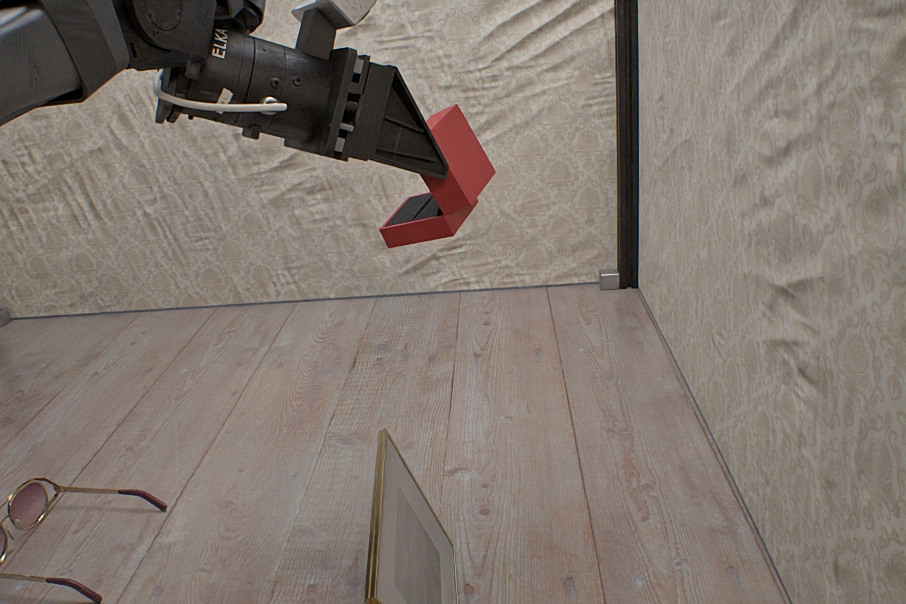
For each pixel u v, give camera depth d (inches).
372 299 48.65
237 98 18.28
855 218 16.62
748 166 23.98
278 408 36.28
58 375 41.88
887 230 15.15
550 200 45.71
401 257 47.69
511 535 26.27
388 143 20.93
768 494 23.73
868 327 16.30
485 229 46.66
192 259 48.52
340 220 46.94
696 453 29.75
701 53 28.40
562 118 43.72
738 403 26.68
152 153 45.84
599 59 42.27
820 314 18.98
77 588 24.25
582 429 32.23
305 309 48.05
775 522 23.12
